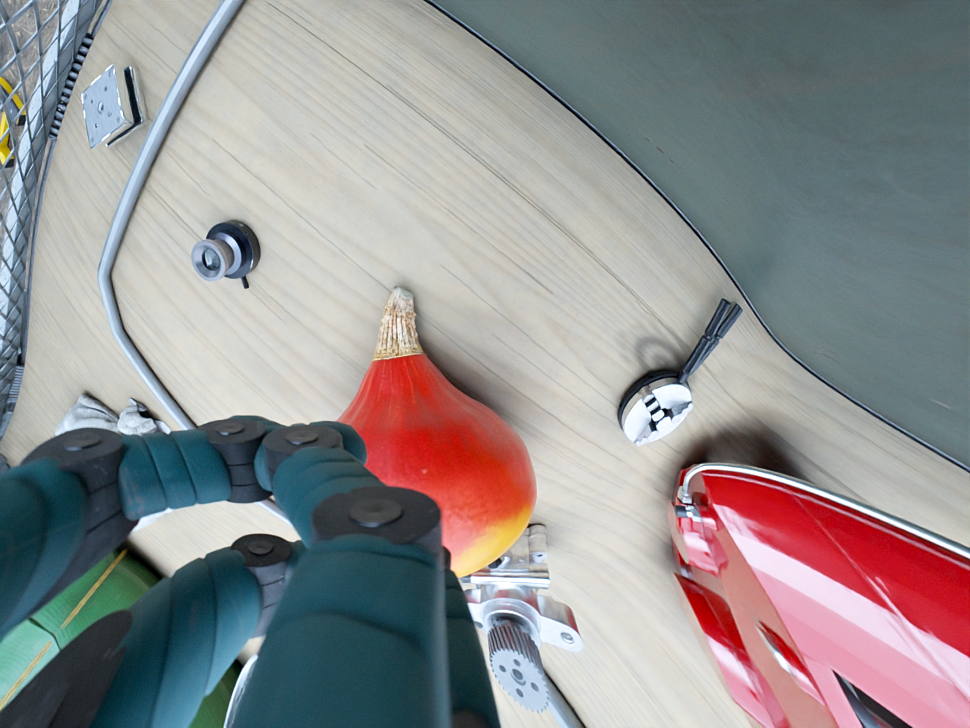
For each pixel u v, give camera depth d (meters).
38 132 0.327
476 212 0.272
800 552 0.186
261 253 0.313
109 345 0.389
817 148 0.054
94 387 0.426
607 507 0.291
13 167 1.192
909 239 0.060
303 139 0.289
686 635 0.299
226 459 0.066
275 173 0.298
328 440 0.071
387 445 0.200
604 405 0.275
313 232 0.300
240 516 0.406
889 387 0.150
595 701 0.341
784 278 0.122
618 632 0.318
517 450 0.211
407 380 0.243
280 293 0.316
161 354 0.365
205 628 0.052
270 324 0.324
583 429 0.282
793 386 0.233
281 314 0.319
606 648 0.325
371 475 0.058
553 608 0.231
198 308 0.339
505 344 0.283
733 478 0.207
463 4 0.202
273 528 0.396
